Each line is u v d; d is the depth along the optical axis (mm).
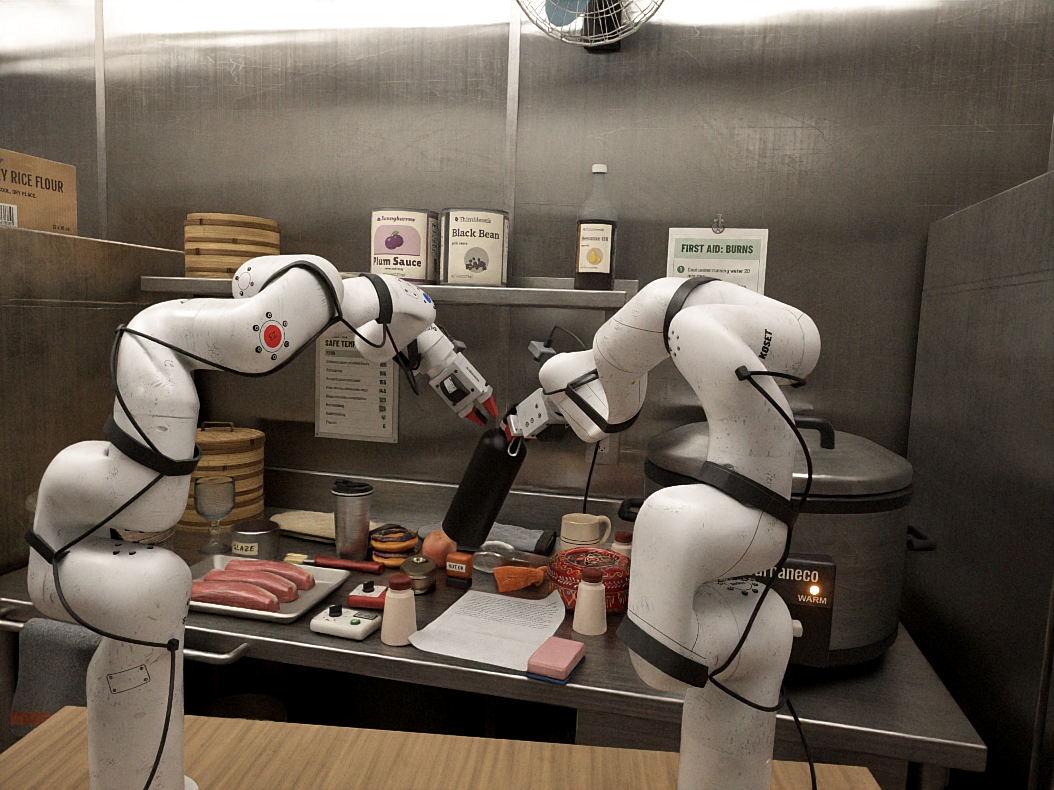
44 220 1690
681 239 1736
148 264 1847
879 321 1671
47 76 2102
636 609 714
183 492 804
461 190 1862
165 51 2011
